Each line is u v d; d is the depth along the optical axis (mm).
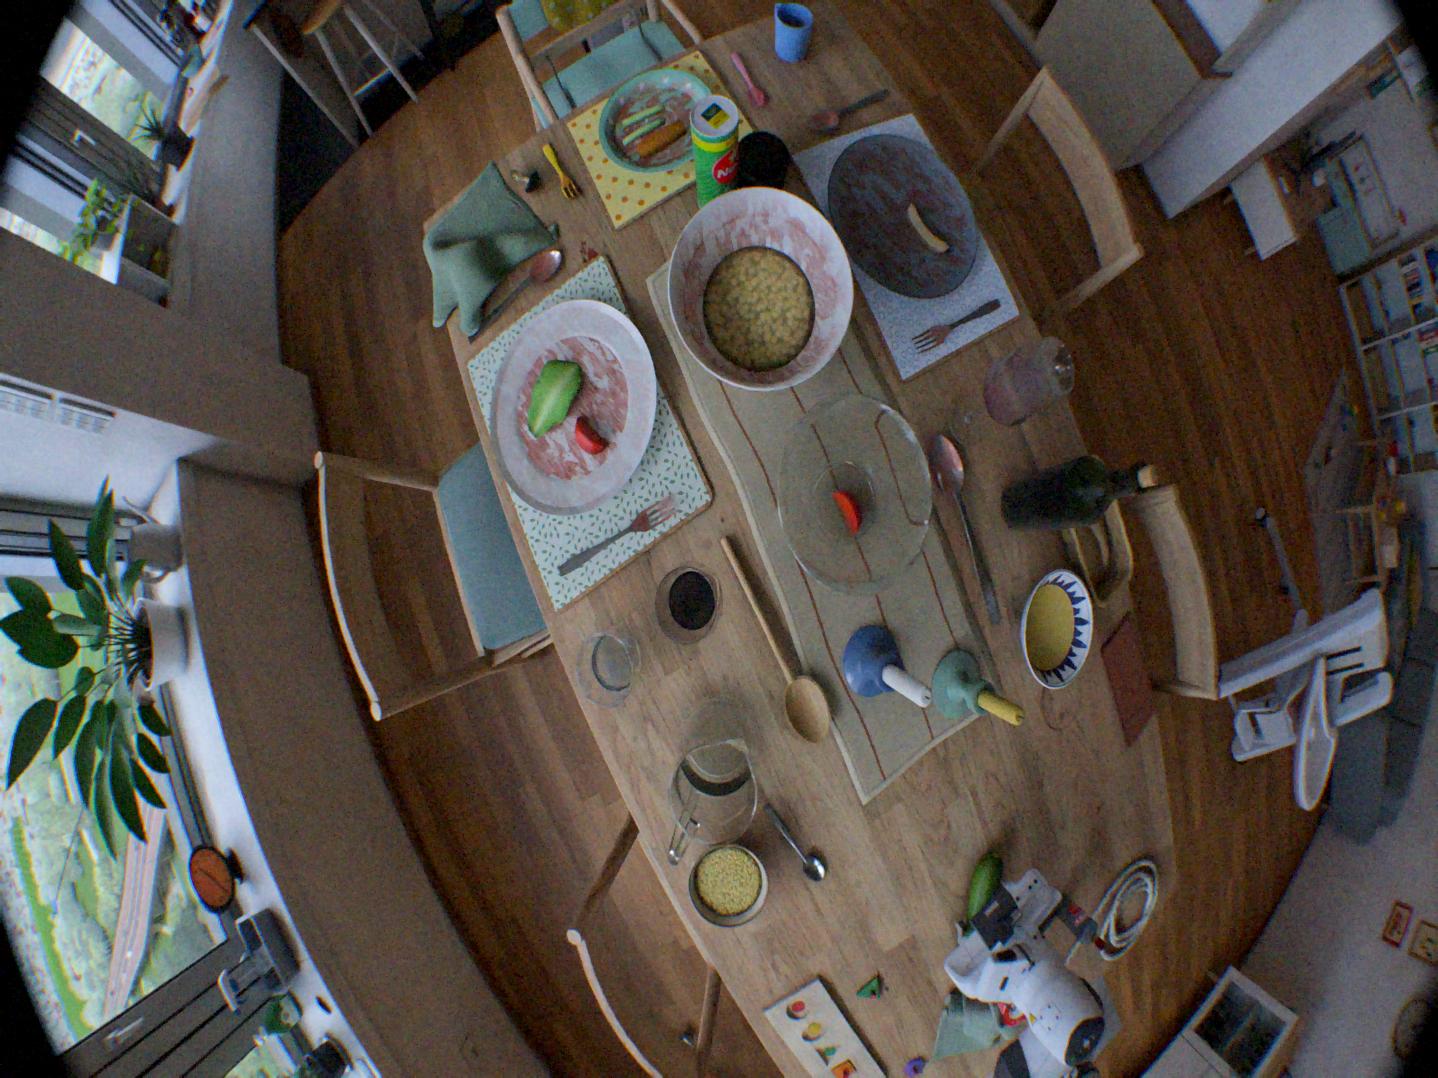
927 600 722
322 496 679
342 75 1184
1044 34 1362
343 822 1130
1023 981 495
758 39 754
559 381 705
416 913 1253
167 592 776
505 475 701
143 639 615
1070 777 715
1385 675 624
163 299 777
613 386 719
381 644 750
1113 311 1507
